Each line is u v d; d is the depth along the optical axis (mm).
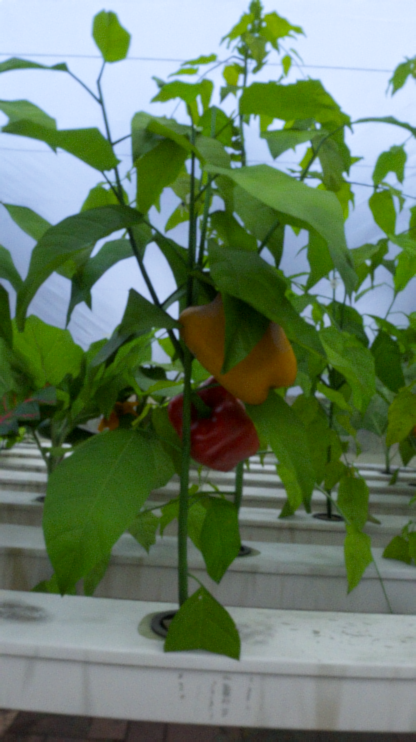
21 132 247
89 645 381
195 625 384
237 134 677
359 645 408
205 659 378
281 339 362
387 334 852
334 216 284
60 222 391
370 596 619
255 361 362
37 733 1298
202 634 385
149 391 609
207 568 478
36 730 1308
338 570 618
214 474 1378
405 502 1108
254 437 476
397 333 793
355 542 585
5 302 516
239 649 379
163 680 380
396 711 379
